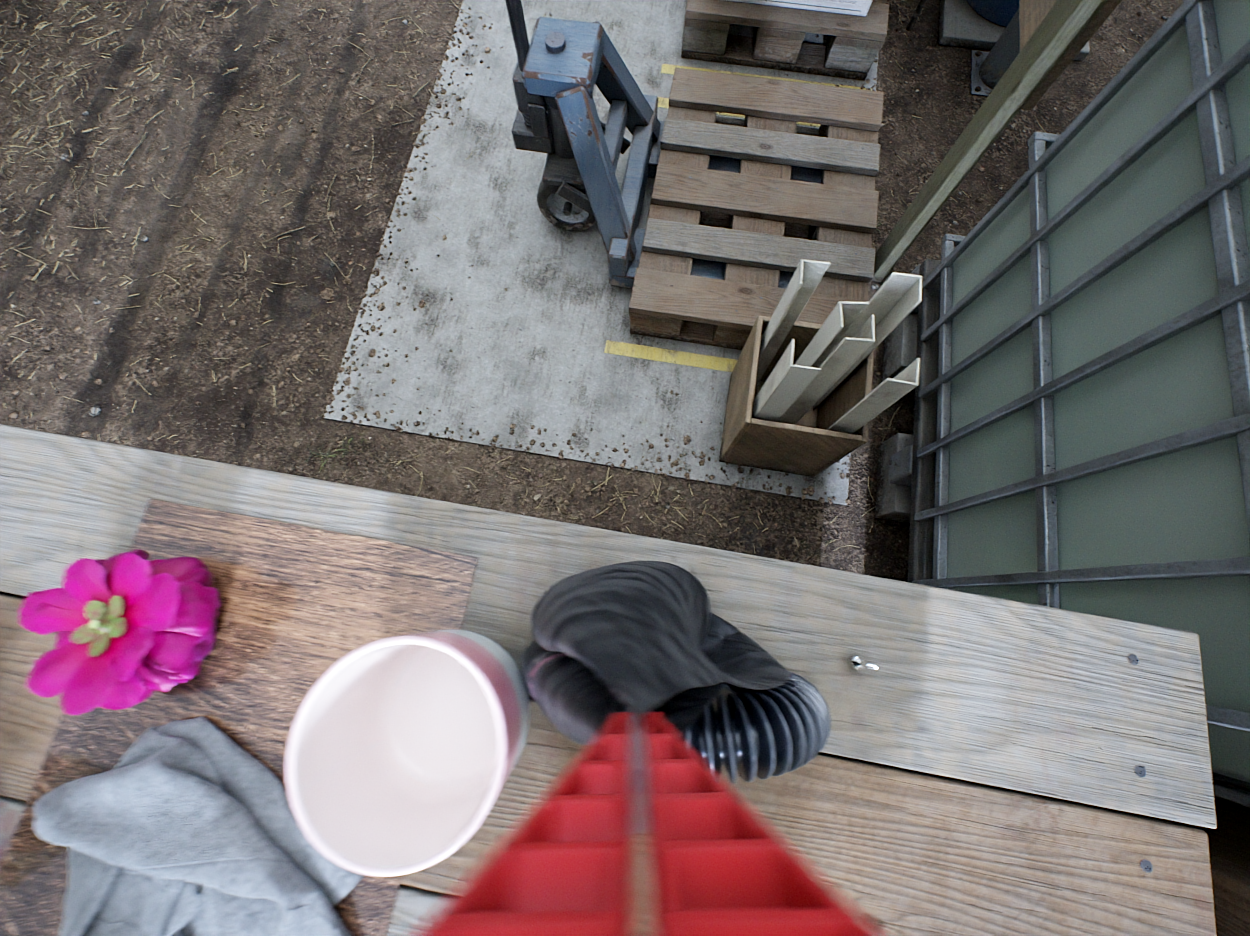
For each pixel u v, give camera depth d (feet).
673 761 0.326
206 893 1.250
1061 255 2.594
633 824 0.317
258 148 5.217
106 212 5.066
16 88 5.479
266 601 1.521
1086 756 1.386
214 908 1.242
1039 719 1.410
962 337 3.351
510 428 4.414
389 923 1.316
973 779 1.377
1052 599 2.245
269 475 1.621
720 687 0.935
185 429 4.480
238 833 1.281
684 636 0.838
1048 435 2.428
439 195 5.023
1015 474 2.659
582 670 0.926
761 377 4.350
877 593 1.500
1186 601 1.746
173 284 4.847
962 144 3.447
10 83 5.499
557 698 0.856
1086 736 1.398
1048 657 1.449
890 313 3.102
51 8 5.762
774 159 4.518
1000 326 2.982
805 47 5.312
